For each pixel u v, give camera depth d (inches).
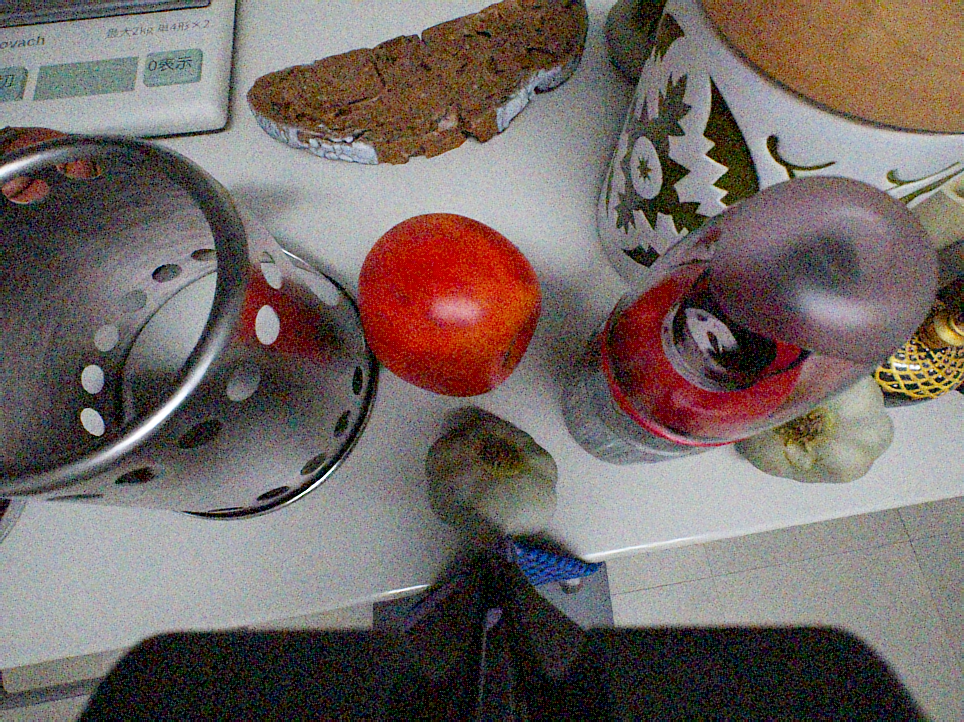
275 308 4.91
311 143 8.60
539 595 3.81
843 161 4.25
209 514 7.25
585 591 38.46
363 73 8.97
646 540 7.00
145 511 7.31
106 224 6.31
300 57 9.79
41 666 38.47
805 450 6.22
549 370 7.77
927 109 3.57
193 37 8.98
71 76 8.78
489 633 35.18
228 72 9.19
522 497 5.91
